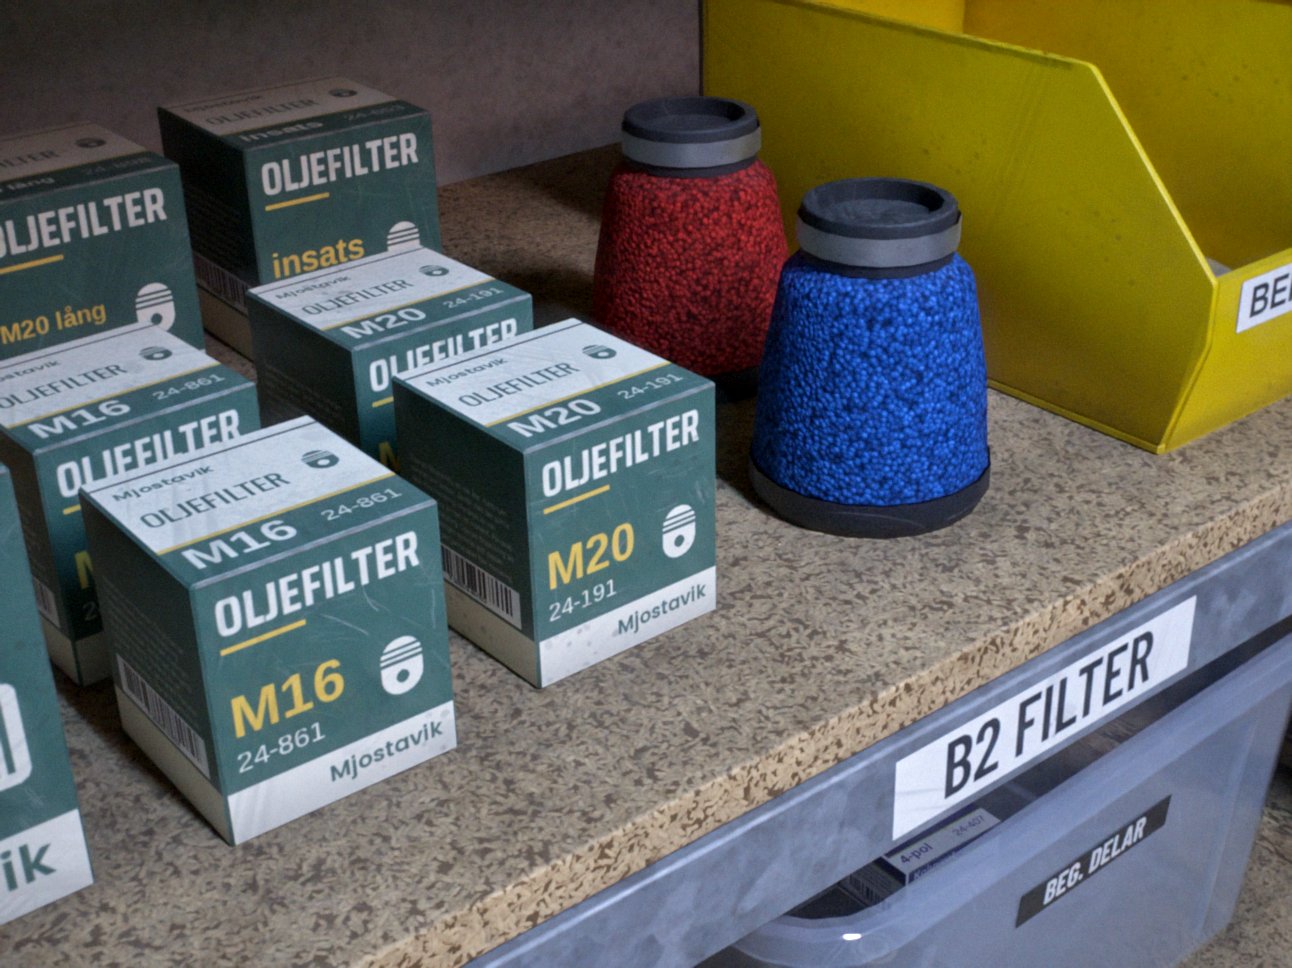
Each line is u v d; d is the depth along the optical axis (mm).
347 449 435
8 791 376
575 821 416
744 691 463
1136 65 715
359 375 495
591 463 448
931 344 512
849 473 524
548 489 441
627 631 478
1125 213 559
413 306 519
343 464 427
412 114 647
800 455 531
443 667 430
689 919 437
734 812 439
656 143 592
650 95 938
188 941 382
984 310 619
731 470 576
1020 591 505
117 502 412
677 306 605
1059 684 509
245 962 376
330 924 386
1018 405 616
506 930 401
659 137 592
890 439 519
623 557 467
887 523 529
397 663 420
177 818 420
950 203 517
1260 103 676
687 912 436
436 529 413
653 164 596
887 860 922
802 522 539
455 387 466
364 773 426
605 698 461
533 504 440
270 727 403
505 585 461
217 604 383
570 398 459
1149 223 553
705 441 472
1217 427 595
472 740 446
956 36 591
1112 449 584
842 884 962
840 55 636
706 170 595
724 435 599
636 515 465
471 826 415
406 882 398
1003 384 623
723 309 606
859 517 529
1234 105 685
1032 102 574
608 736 446
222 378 475
